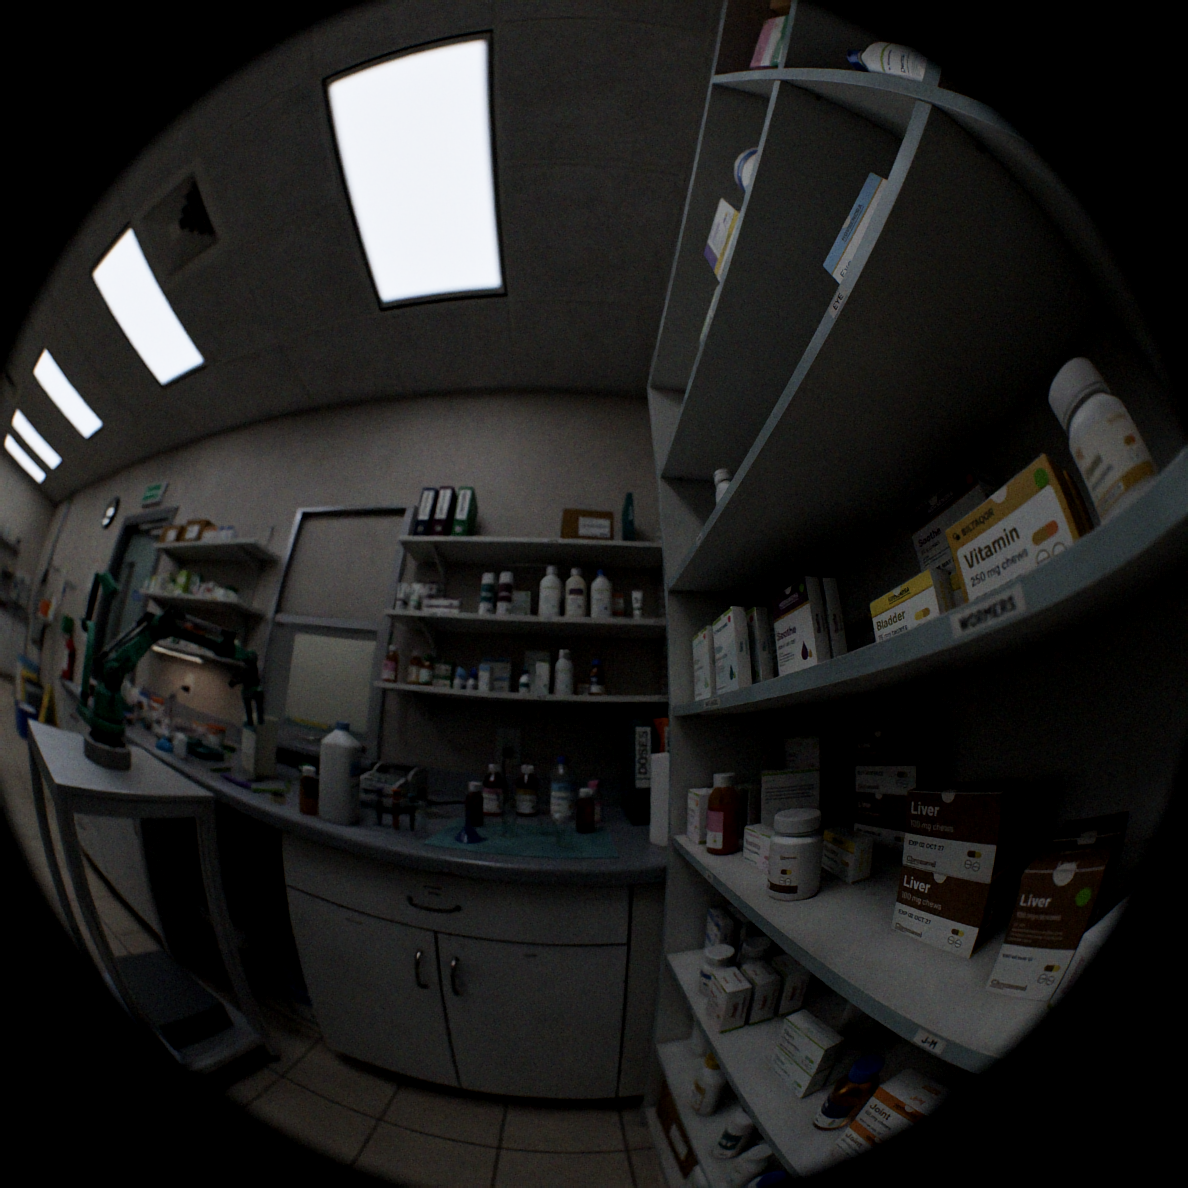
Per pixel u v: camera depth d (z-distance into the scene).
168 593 1.135
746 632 0.520
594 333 1.486
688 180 0.790
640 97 0.492
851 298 0.186
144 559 1.478
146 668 1.164
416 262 1.089
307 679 2.698
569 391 1.826
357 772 0.723
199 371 1.224
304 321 1.207
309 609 1.372
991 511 0.143
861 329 0.208
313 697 2.652
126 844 0.398
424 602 1.347
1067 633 0.158
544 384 1.775
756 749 0.655
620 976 0.524
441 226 0.957
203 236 0.553
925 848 0.168
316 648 2.797
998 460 0.257
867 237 0.142
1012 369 0.171
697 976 0.413
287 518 1.516
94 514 1.482
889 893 0.221
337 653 2.799
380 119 0.454
